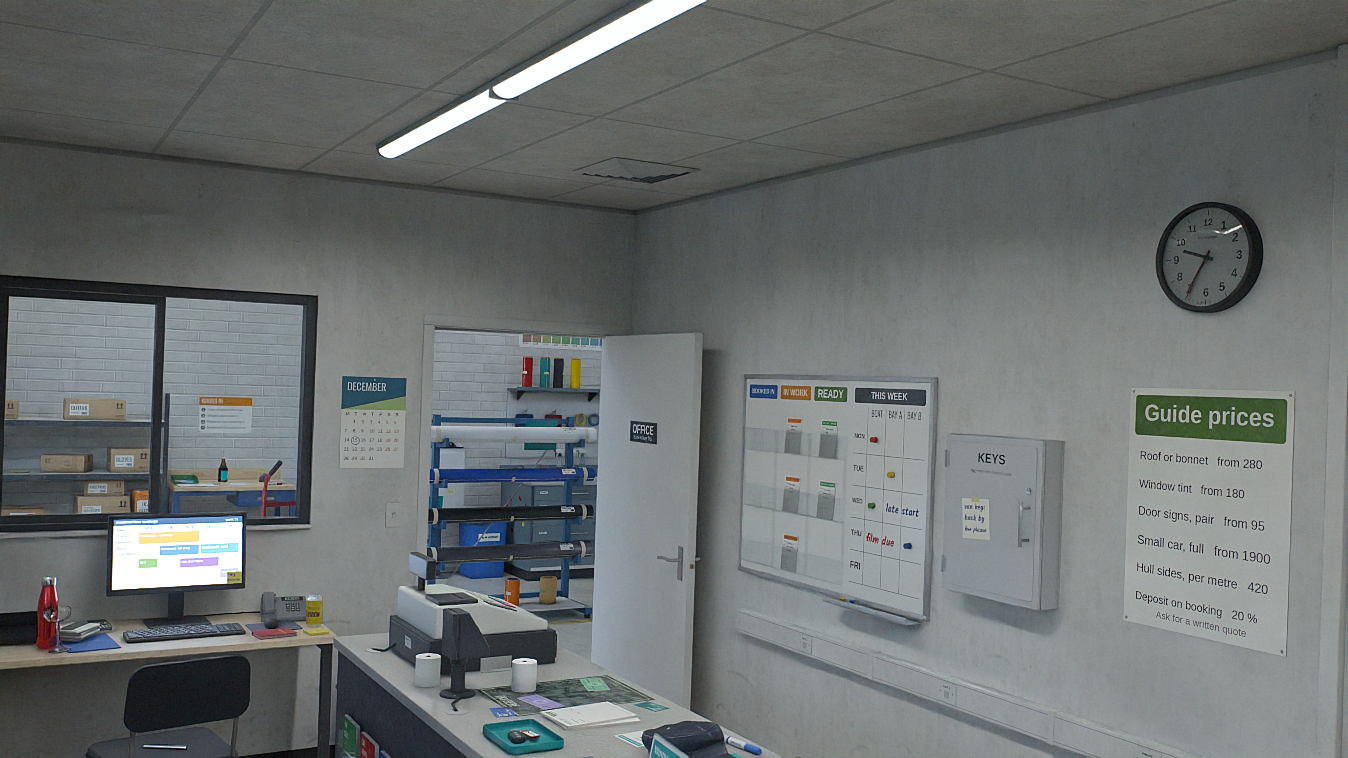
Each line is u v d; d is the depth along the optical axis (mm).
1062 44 2962
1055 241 3675
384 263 5424
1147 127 3393
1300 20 2708
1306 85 2981
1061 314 3645
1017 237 3813
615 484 5842
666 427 5385
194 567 4870
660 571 5391
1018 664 3750
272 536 5185
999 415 3856
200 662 3914
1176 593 3257
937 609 4077
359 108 3948
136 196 4887
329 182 5291
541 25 2955
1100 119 3539
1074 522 3576
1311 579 2929
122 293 4884
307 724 5272
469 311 5637
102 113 4155
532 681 3306
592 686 3382
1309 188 2966
